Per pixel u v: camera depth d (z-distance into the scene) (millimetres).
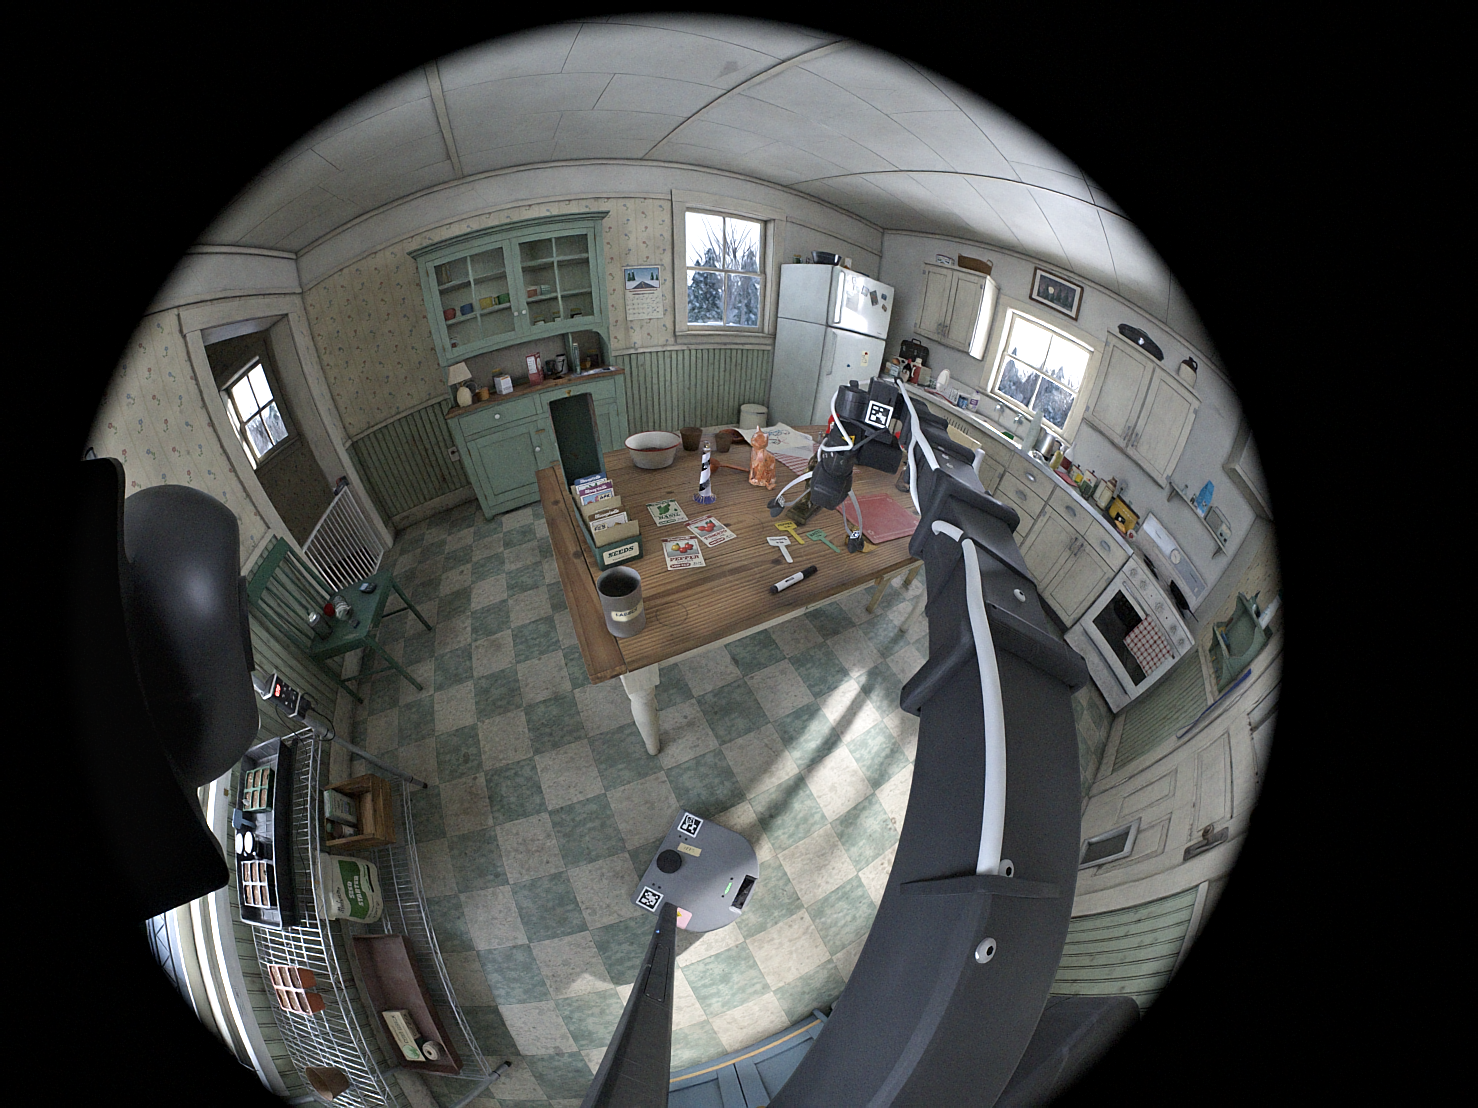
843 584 719
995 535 114
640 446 1105
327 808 721
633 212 1205
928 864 59
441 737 1248
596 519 708
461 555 2013
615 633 633
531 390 1694
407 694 1372
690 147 677
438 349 1336
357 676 1192
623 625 609
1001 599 88
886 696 1330
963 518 120
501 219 960
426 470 2106
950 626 108
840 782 1121
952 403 1810
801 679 1408
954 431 1108
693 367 2370
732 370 2490
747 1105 241
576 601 697
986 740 55
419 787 1098
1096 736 965
